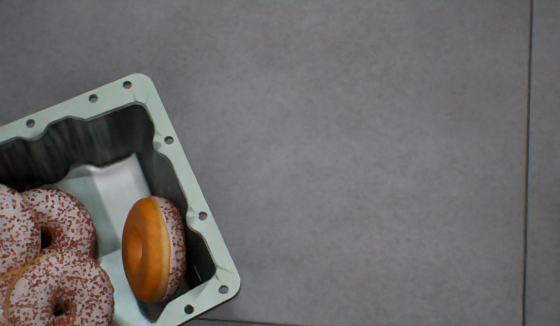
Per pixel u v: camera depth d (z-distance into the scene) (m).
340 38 1.325
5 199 1.173
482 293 1.234
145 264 1.167
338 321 1.228
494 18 1.329
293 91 1.306
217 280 1.129
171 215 1.170
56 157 1.222
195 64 1.318
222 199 1.270
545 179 1.272
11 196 1.176
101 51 1.325
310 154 1.284
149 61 1.320
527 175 1.274
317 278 1.242
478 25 1.326
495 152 1.281
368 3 1.337
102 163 1.257
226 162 1.283
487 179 1.272
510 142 1.284
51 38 1.330
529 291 1.235
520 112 1.294
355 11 1.334
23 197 1.191
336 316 1.230
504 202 1.264
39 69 1.319
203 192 1.273
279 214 1.264
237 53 1.321
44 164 1.220
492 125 1.290
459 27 1.326
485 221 1.258
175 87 1.310
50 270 1.127
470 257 1.246
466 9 1.333
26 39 1.331
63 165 1.242
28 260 1.176
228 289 1.134
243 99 1.304
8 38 1.331
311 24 1.330
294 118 1.297
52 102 1.307
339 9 1.335
